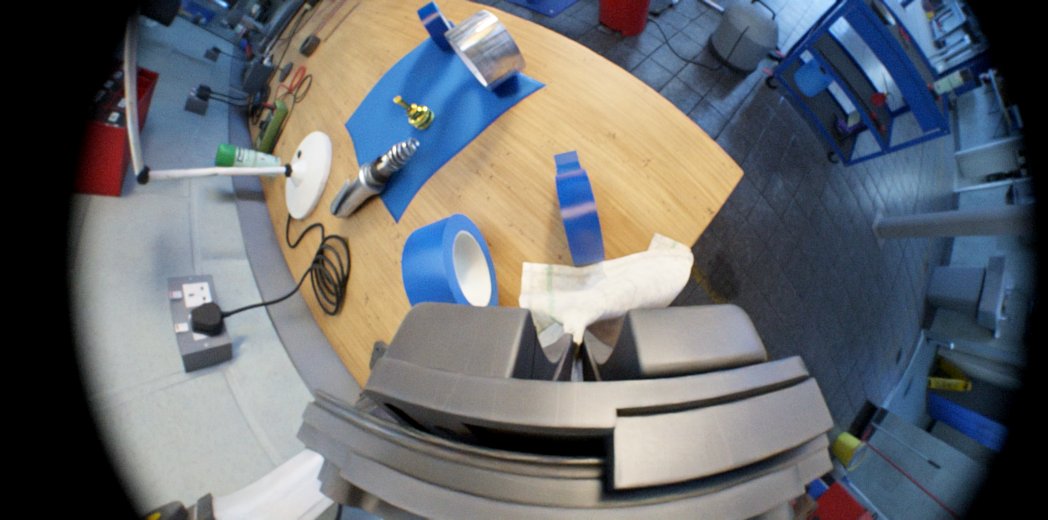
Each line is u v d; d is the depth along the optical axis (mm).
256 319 247
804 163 1005
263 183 399
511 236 312
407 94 324
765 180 1058
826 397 1009
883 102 427
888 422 700
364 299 346
